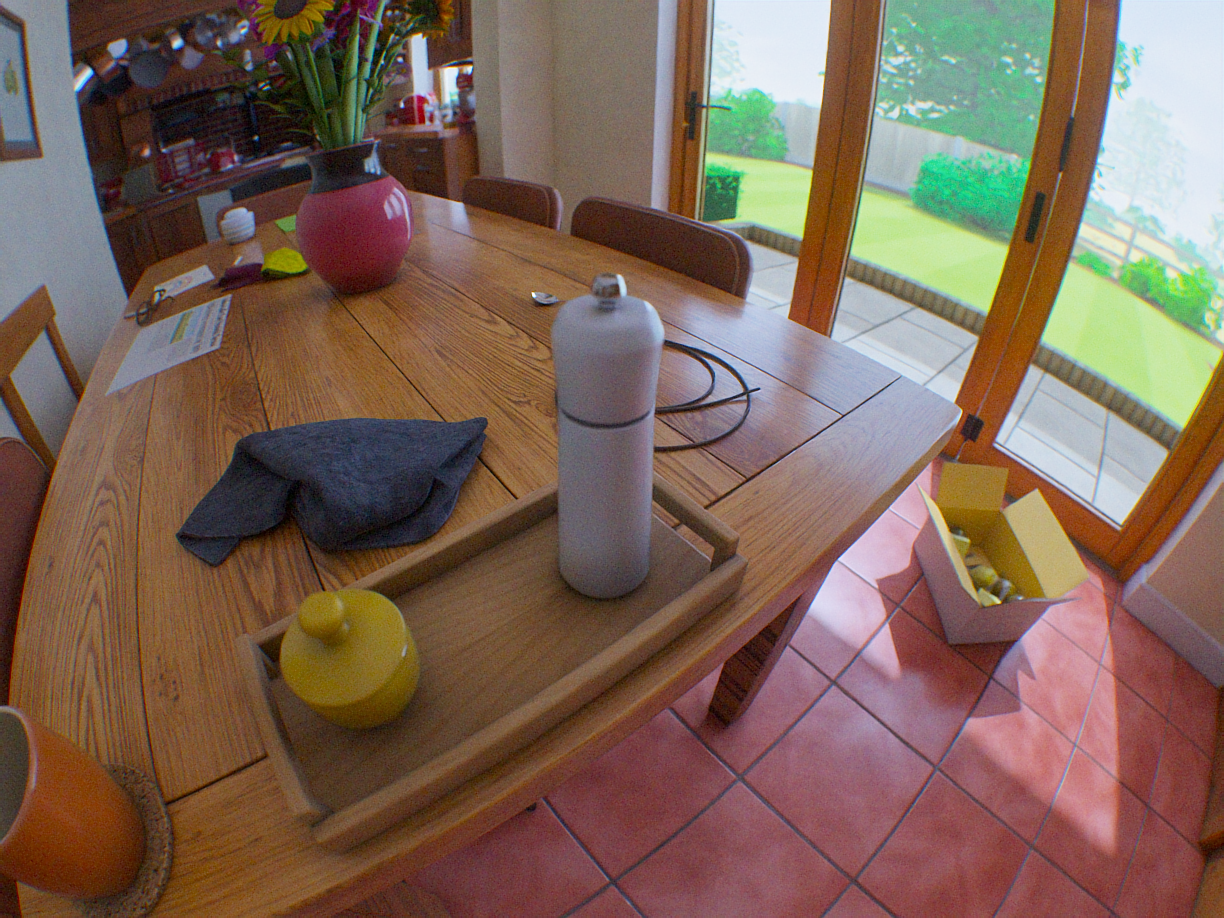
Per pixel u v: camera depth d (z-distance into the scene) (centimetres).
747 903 67.9
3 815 9.8
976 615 98.2
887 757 87.3
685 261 78.0
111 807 13.6
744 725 95.9
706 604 28.4
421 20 56.9
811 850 74.5
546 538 33.3
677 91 182.8
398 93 398.6
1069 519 129.5
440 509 35.2
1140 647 96.0
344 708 18.8
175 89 270.6
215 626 27.0
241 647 22.0
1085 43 65.5
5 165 60.4
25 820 8.4
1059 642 102.8
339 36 47.1
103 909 11.4
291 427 37.8
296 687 18.6
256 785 19.8
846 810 79.8
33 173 78.8
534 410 45.8
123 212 193.0
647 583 30.6
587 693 24.3
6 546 29.2
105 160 281.4
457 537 30.5
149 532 32.7
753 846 76.3
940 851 69.7
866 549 132.3
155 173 311.1
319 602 19.0
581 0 179.6
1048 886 57.0
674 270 80.6
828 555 34.5
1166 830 54.5
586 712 24.9
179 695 22.9
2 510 30.0
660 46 167.1
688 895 69.9
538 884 71.4
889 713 95.1
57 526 32.1
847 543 37.0
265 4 33.0
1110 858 56.1
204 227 174.8
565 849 76.8
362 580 27.7
